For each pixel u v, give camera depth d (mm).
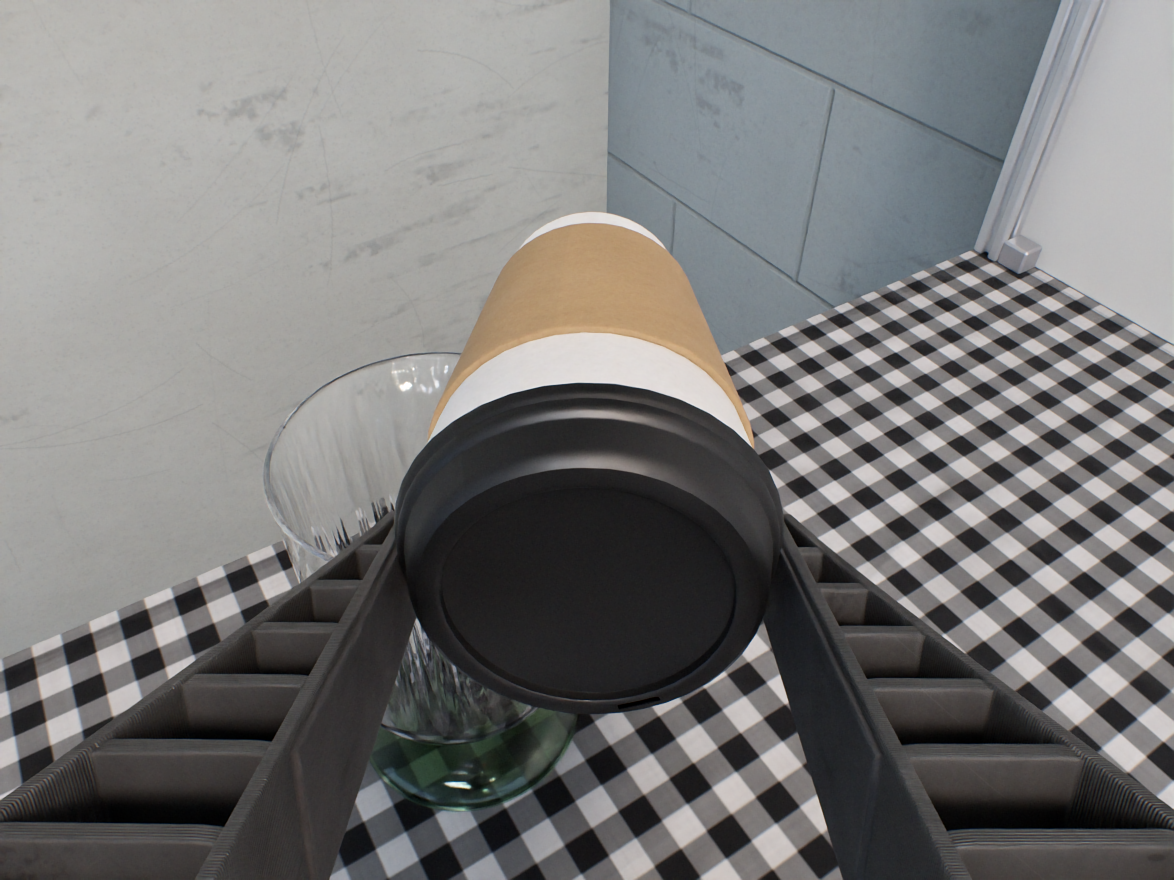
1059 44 522
